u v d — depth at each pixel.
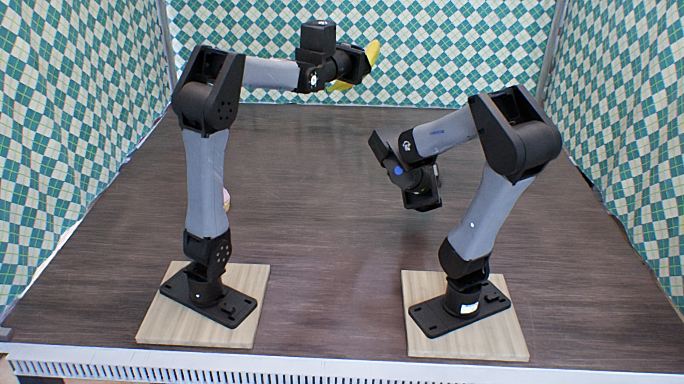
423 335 0.894
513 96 0.738
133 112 1.489
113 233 1.157
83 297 0.987
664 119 1.046
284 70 0.916
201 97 0.772
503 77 1.699
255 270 1.033
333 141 1.547
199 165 0.822
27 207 1.009
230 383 0.872
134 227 1.177
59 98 1.110
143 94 1.532
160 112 1.685
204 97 0.770
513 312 0.941
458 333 0.898
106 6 1.298
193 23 1.660
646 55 1.118
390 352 0.882
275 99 1.782
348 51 1.097
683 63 0.990
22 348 0.886
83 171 1.220
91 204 2.852
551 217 1.223
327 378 0.856
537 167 0.727
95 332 0.914
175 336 0.888
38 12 1.023
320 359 0.872
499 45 1.639
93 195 1.269
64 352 0.879
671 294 0.993
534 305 0.978
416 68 1.704
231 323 0.901
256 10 1.628
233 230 1.170
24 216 1.003
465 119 0.760
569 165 1.435
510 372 0.852
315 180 1.357
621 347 0.894
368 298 0.991
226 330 0.900
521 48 1.647
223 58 0.816
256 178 1.363
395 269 1.063
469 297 0.891
